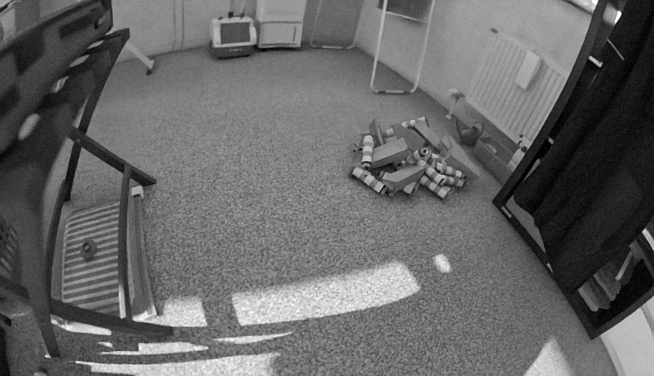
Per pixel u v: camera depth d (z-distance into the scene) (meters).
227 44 1.495
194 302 0.536
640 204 0.348
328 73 1.635
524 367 0.506
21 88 0.109
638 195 0.355
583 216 0.559
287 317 0.564
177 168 0.821
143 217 0.658
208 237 0.669
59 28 0.160
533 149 0.784
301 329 0.550
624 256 0.528
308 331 0.549
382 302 0.632
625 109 0.353
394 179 0.863
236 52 1.566
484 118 1.390
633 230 0.385
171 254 0.605
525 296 0.691
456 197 0.983
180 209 0.710
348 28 2.203
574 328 0.594
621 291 0.540
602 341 0.533
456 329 0.596
